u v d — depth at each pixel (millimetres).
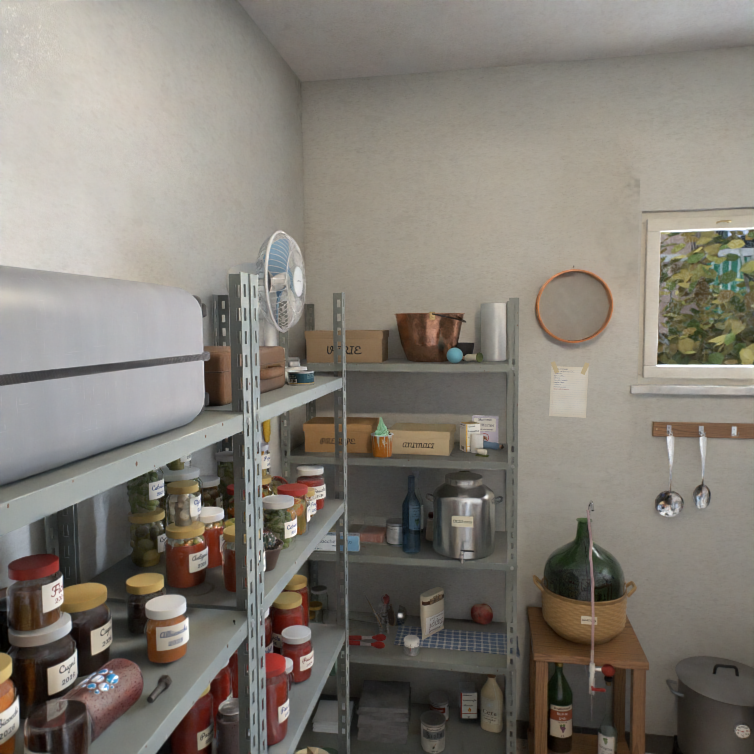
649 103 2570
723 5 2175
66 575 1240
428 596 2650
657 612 2715
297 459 2523
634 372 2657
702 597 2679
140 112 1529
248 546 1130
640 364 2698
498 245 2713
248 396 1125
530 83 2642
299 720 1474
